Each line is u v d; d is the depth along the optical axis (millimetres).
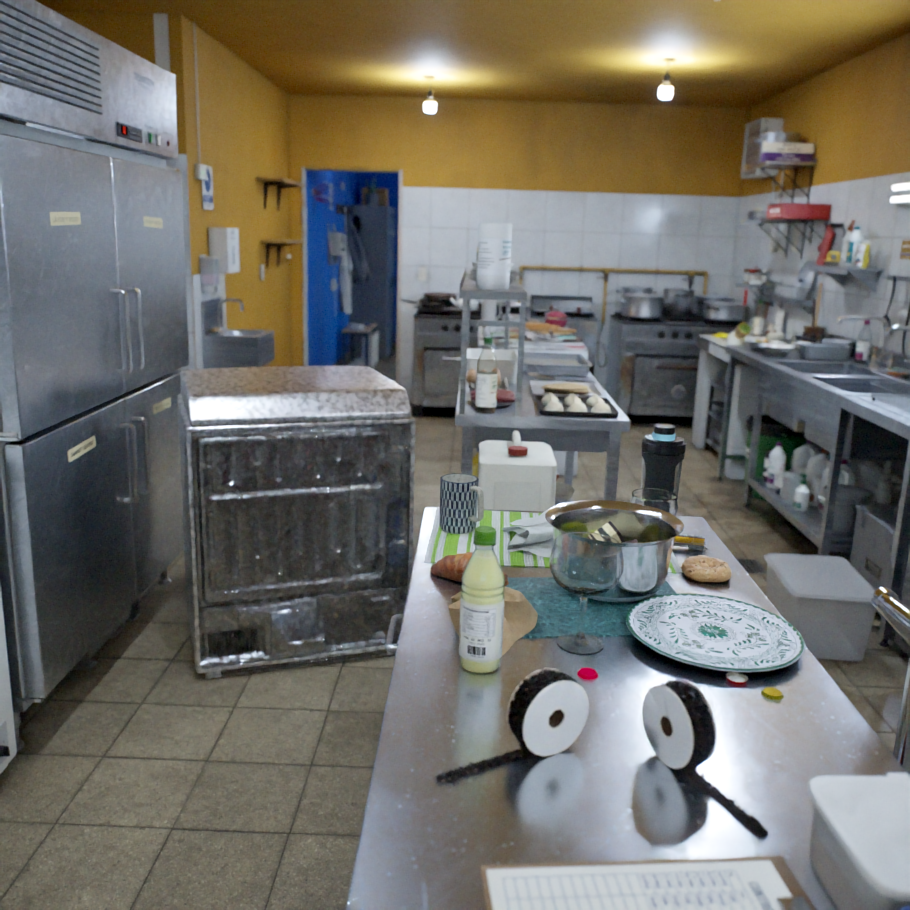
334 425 2928
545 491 2752
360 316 10679
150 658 3144
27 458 2337
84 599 2718
